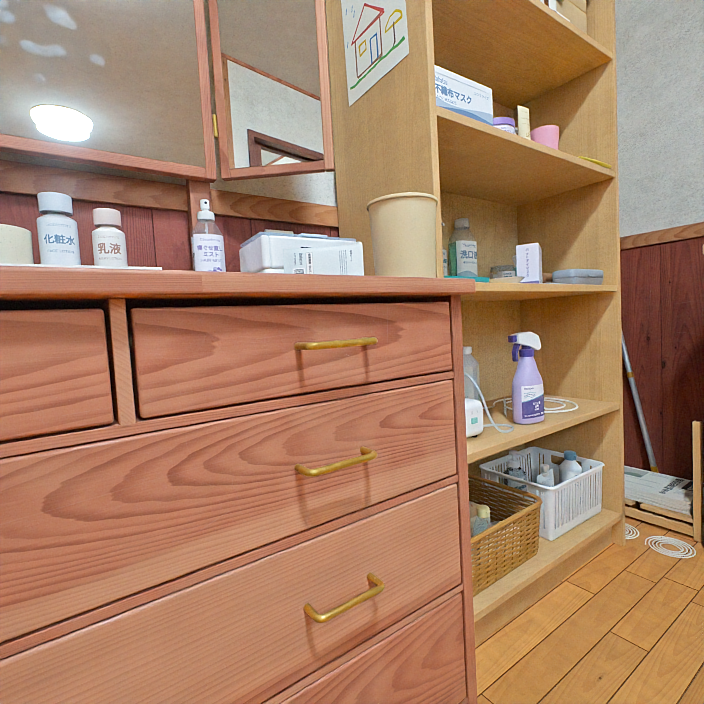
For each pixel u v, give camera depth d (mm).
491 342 1348
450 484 653
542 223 1345
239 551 453
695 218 1472
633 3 1572
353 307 535
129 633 392
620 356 1194
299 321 491
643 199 1596
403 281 555
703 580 1052
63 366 360
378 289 531
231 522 447
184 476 419
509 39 1039
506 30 1005
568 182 1186
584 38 1054
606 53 1123
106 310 403
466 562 671
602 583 1063
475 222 1294
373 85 862
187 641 423
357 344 498
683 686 762
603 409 1143
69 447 366
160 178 798
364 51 876
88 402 371
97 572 377
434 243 635
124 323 388
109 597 382
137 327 392
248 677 461
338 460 525
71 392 363
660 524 1302
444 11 932
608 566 1132
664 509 1307
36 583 351
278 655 481
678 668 800
